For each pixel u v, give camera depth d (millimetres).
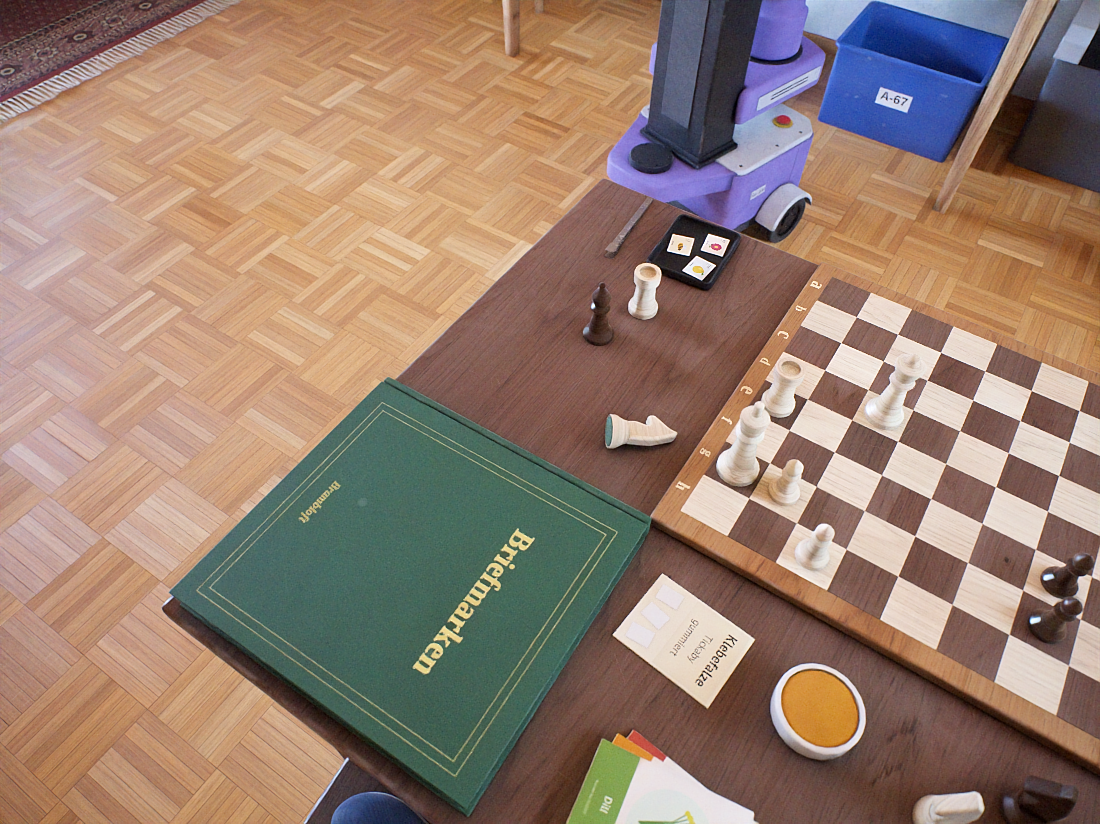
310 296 1860
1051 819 536
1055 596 649
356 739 586
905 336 827
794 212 1961
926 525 689
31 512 1494
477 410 776
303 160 2185
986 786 573
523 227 2025
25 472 1548
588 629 641
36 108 2319
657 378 805
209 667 1319
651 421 752
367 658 596
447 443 718
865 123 2266
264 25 2640
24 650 1332
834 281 877
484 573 640
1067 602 599
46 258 1925
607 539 661
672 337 840
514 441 754
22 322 1794
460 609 621
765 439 743
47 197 2069
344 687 582
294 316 1819
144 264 1918
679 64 1662
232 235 1988
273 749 1242
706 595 661
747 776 574
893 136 2246
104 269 1905
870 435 748
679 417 775
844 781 573
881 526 688
